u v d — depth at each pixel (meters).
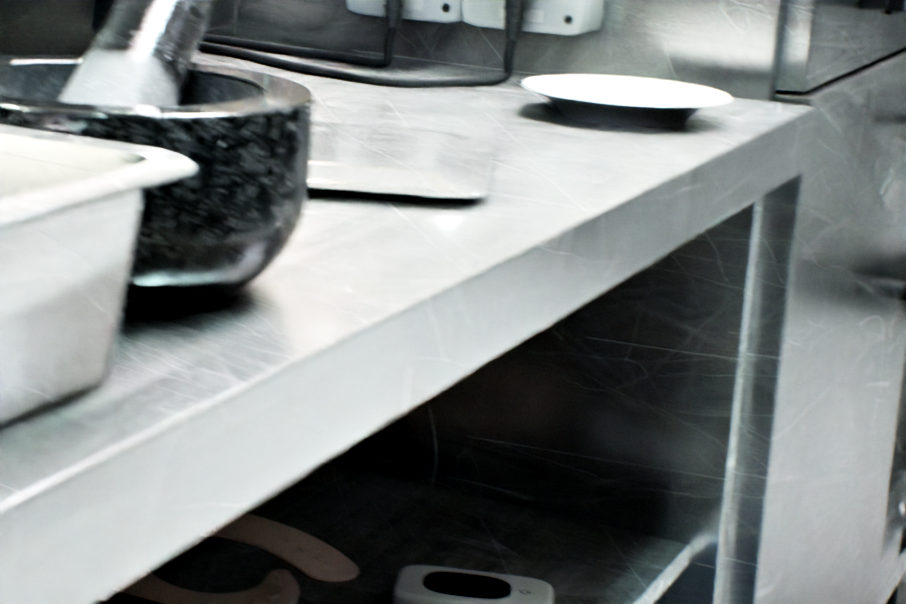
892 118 1.512
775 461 1.307
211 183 0.606
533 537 1.298
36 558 0.471
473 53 1.315
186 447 0.532
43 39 1.101
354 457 1.412
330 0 1.358
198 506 0.544
